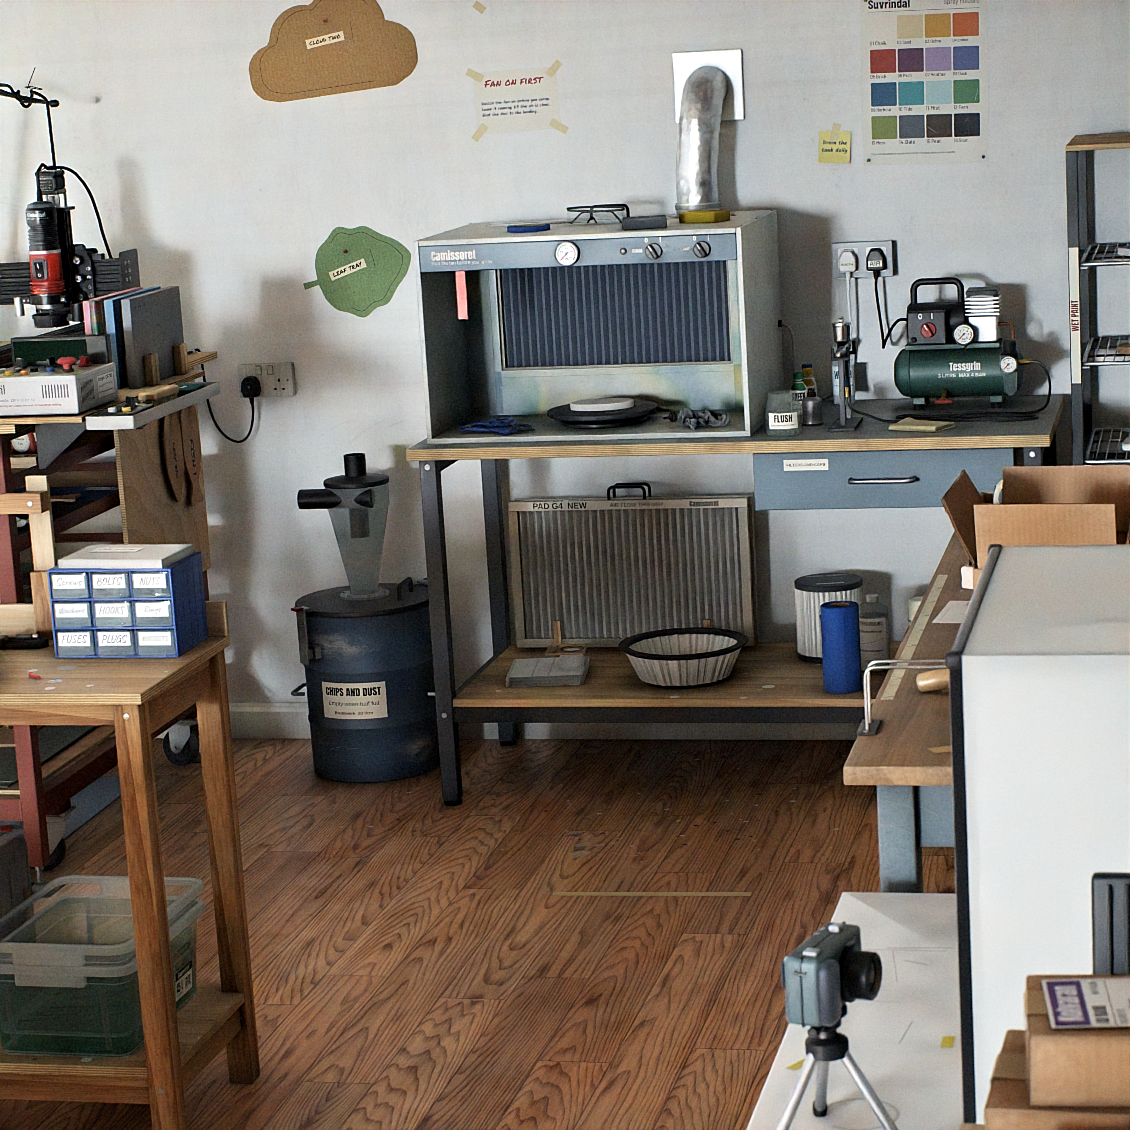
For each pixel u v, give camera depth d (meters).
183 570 4.541
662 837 6.085
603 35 6.605
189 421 6.730
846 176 6.541
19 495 4.653
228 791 4.679
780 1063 2.713
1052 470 3.879
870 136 6.507
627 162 6.655
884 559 6.710
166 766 6.946
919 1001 2.859
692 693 6.299
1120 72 6.348
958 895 2.447
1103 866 2.414
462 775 6.695
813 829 6.077
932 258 6.534
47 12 6.914
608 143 6.656
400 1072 4.792
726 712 6.238
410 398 6.904
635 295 6.516
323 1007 5.139
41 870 5.949
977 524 3.621
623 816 6.265
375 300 6.870
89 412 5.710
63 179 6.556
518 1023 4.995
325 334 6.920
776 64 6.525
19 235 7.054
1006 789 2.419
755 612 6.702
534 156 6.704
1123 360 5.999
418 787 6.611
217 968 5.393
